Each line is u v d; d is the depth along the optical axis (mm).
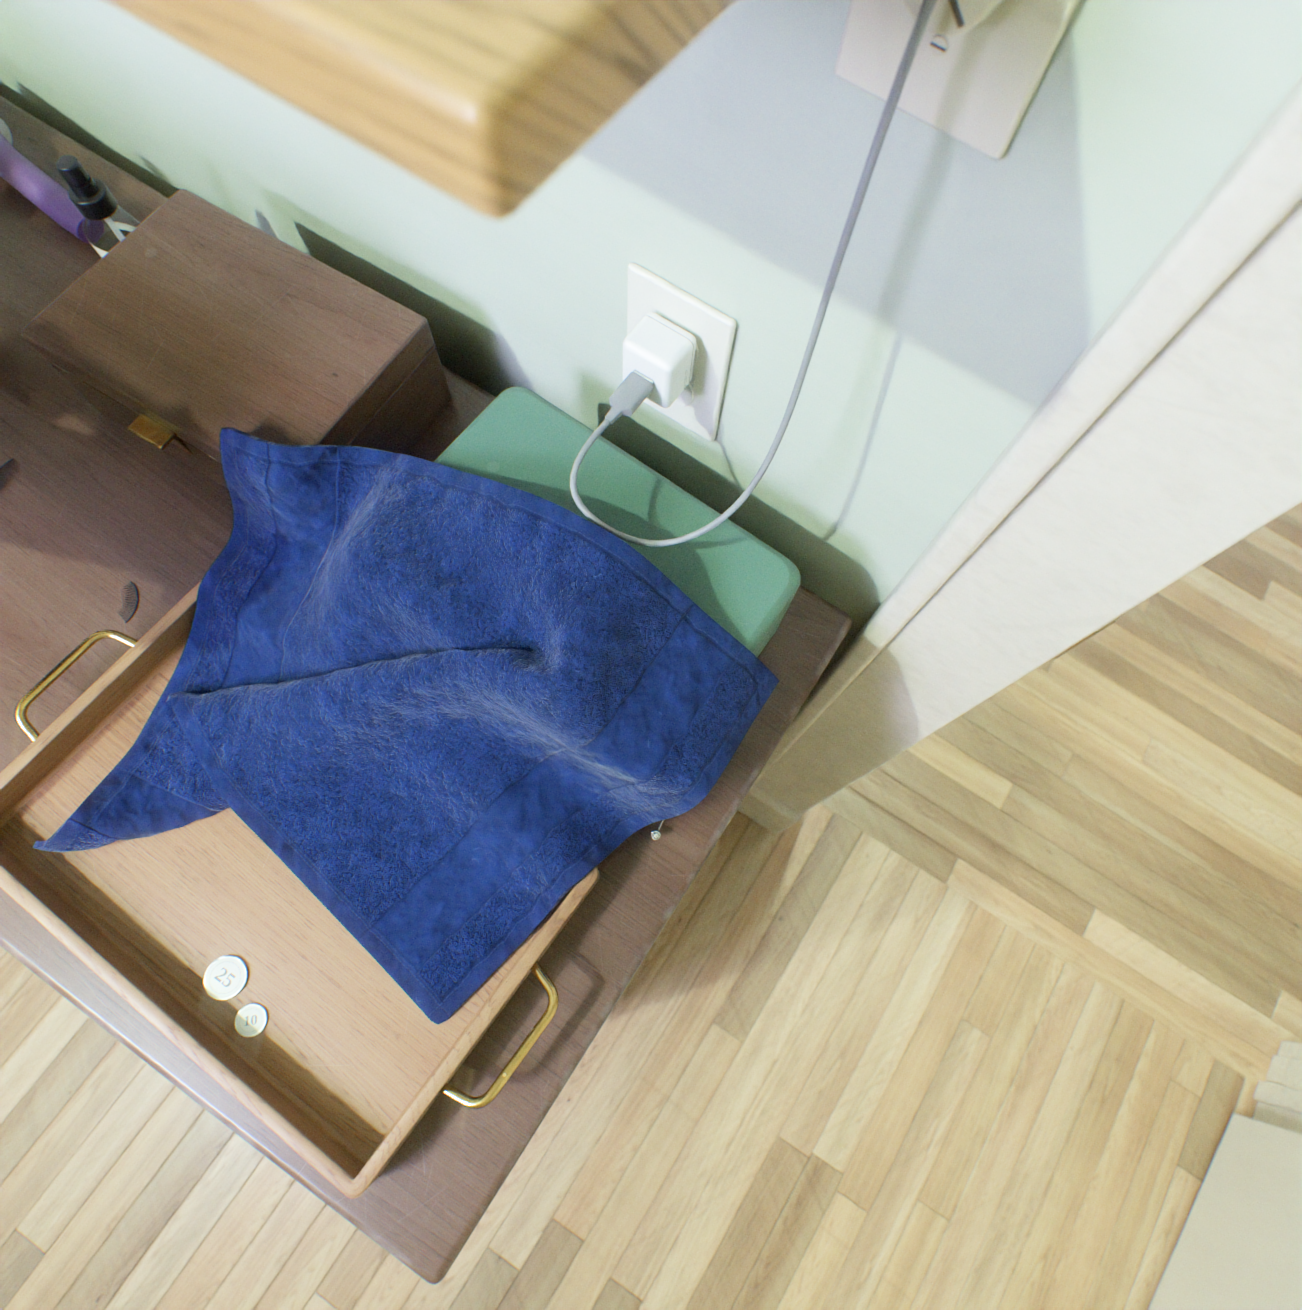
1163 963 1350
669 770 437
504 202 127
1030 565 432
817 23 281
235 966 458
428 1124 447
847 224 288
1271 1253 1059
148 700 505
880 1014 1287
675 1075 1233
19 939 459
